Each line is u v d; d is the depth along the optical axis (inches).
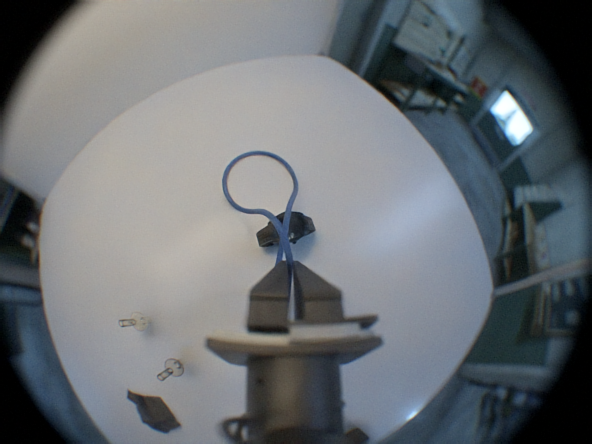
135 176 11.57
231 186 12.22
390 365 9.48
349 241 12.02
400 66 53.00
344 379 9.03
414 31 27.10
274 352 3.35
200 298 9.80
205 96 15.19
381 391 8.68
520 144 40.14
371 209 13.00
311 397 2.74
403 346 10.02
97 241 9.41
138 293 9.11
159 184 11.63
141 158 12.14
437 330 10.54
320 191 12.90
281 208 12.15
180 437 4.81
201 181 12.08
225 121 14.11
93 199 10.31
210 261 10.56
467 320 10.98
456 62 44.11
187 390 7.44
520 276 28.08
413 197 14.06
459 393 25.72
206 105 14.69
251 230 11.47
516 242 46.25
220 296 10.01
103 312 7.81
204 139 13.27
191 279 10.06
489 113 62.90
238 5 8.55
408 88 60.63
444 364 9.37
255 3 9.00
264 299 4.43
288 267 7.74
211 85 15.98
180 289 9.76
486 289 12.42
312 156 13.80
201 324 9.30
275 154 13.11
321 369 3.32
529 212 30.99
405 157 15.56
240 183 12.37
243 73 17.26
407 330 10.44
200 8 6.69
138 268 9.63
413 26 24.08
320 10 12.15
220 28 11.48
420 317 10.83
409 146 16.33
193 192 11.77
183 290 9.77
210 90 15.61
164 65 12.43
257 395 2.93
